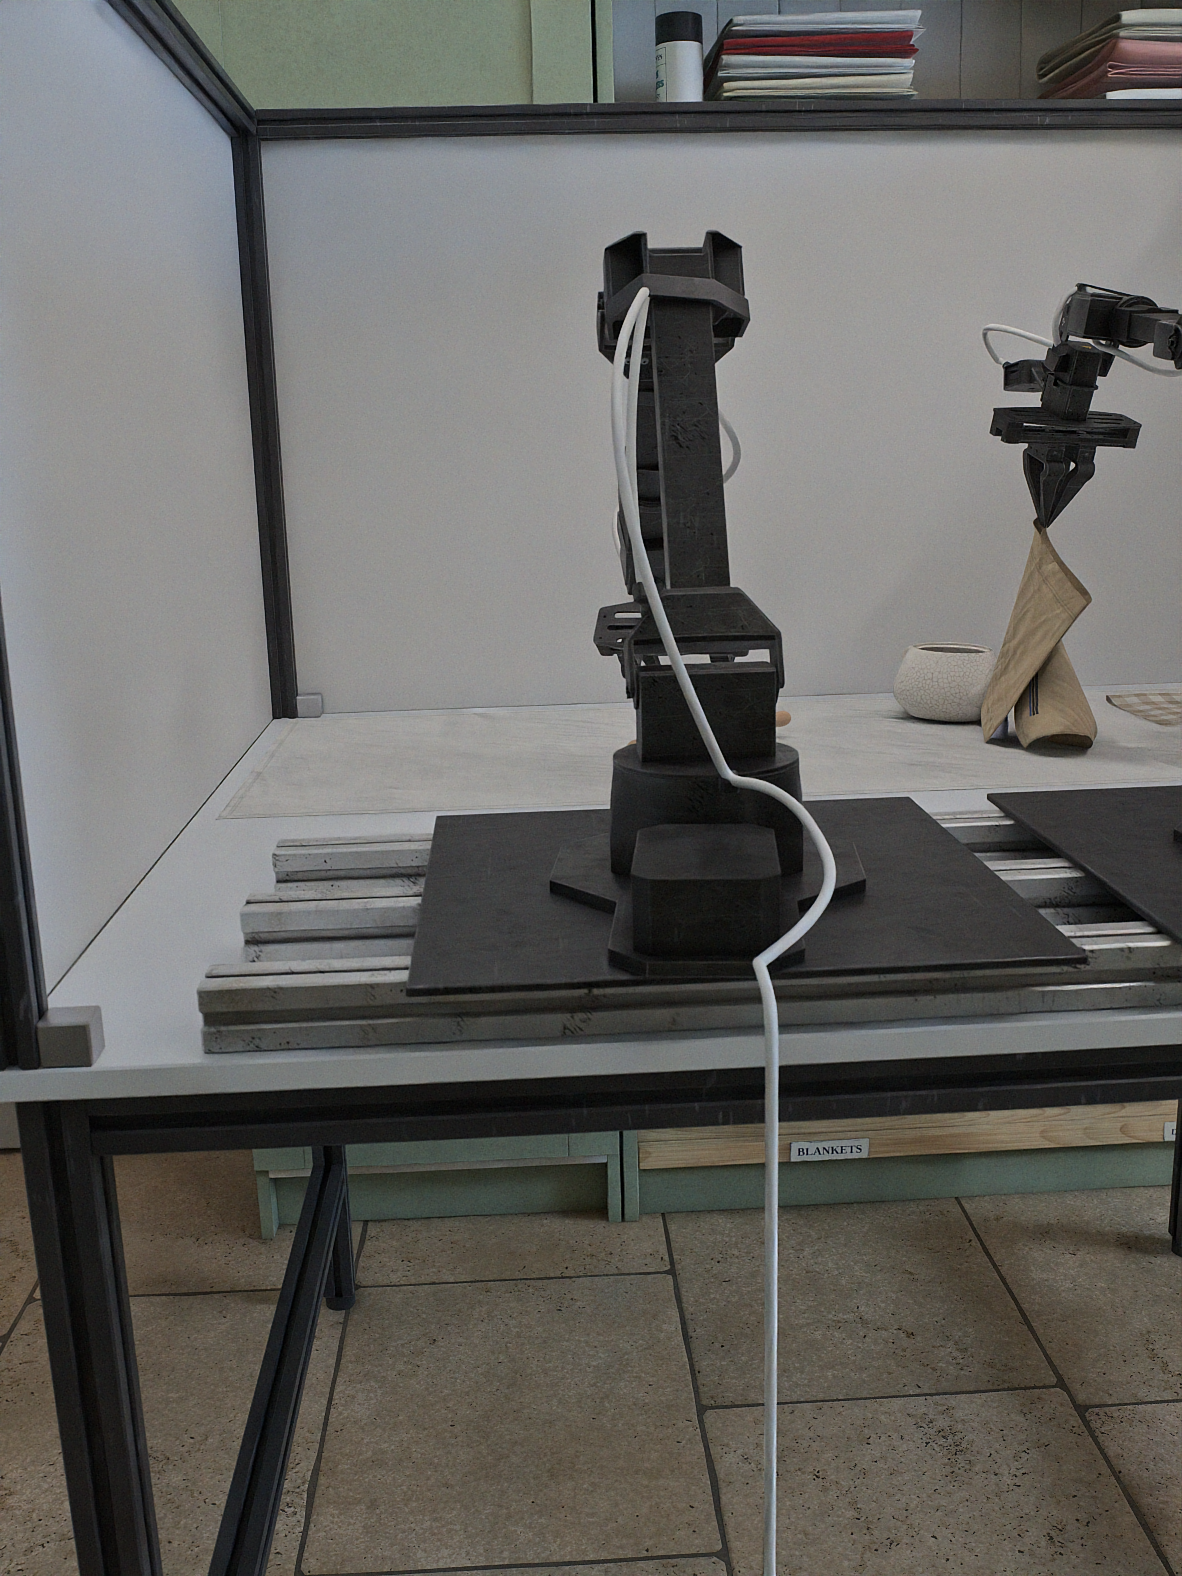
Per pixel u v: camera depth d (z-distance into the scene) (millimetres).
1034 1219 2214
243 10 1830
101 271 1129
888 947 850
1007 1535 1577
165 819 1275
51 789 964
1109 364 1450
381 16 1840
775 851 854
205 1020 844
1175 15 1962
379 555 1855
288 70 1848
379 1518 1630
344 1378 1880
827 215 1796
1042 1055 871
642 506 1239
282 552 1817
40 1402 1842
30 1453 1747
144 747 1212
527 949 863
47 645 967
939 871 992
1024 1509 1614
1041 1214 2227
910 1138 2238
